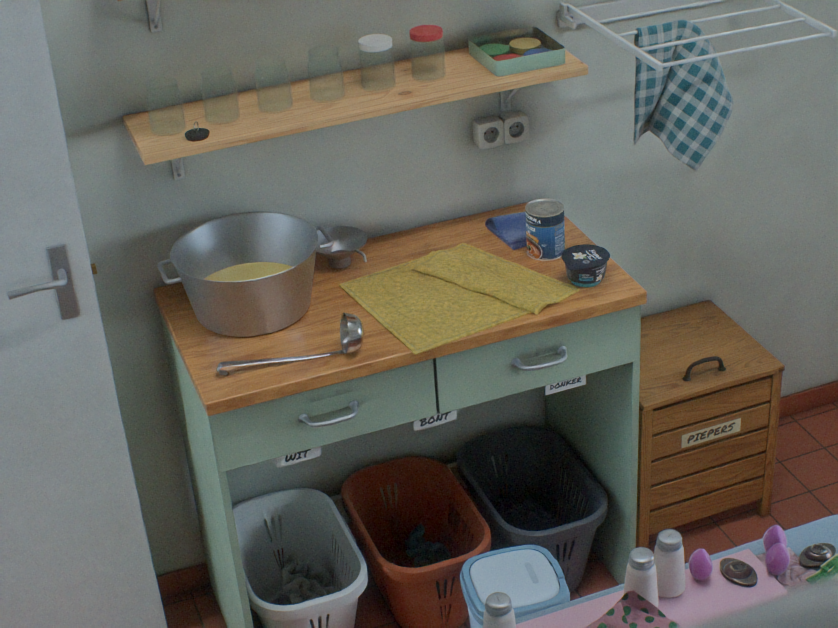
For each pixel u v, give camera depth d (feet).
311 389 9.506
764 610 0.925
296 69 10.232
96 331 9.989
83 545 10.816
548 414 12.459
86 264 9.721
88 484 10.570
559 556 12.069
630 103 11.394
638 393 10.663
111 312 10.610
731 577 7.467
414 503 12.149
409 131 10.800
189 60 9.909
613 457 11.285
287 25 10.049
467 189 11.226
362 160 10.772
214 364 9.662
